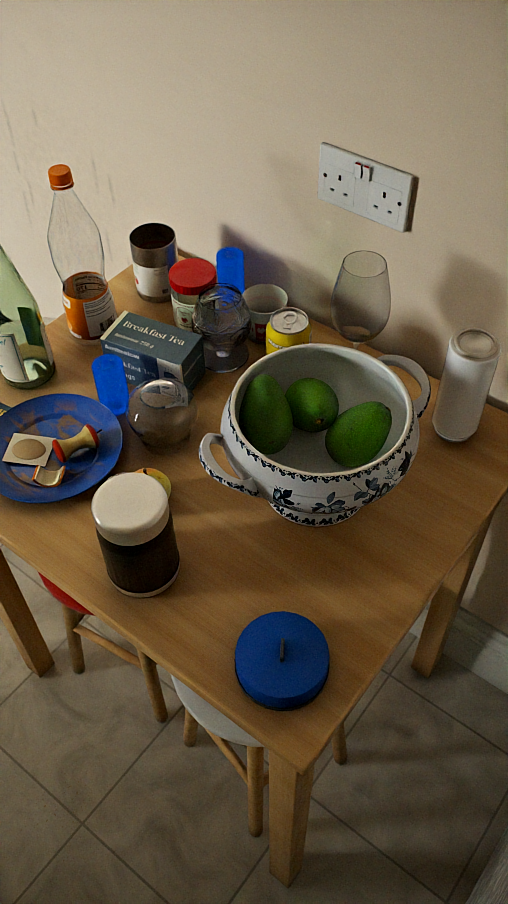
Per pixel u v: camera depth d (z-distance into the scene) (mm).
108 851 1481
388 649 924
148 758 1589
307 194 1173
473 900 1268
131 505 888
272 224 1258
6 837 1500
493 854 1395
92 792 1549
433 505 1054
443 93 940
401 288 1172
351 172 1085
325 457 1036
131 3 1156
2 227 1816
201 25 1101
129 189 1433
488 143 943
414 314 1188
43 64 1366
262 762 1286
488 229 1017
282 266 1305
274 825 1191
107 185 1467
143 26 1169
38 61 1369
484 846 1473
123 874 1455
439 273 1110
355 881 1440
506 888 946
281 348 1124
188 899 1427
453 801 1525
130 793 1547
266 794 1540
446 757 1578
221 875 1451
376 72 977
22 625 1546
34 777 1570
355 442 970
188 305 1219
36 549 1022
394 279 1169
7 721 1644
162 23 1143
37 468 1081
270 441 980
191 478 1091
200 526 1040
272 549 1015
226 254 1376
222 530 1035
